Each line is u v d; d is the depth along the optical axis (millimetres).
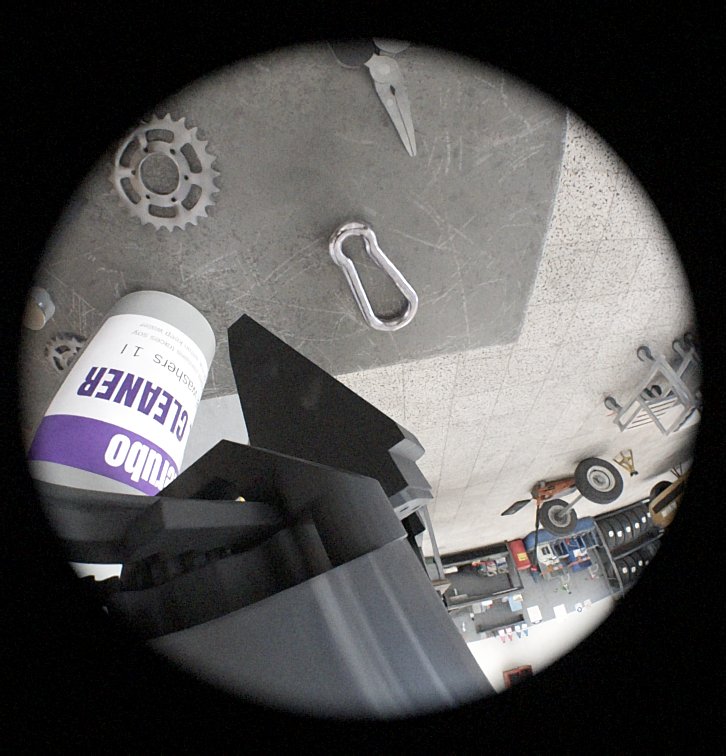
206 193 166
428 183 182
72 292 198
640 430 2602
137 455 136
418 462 2373
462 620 4805
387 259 208
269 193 176
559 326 1478
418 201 189
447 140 164
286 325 248
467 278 236
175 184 163
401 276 219
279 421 96
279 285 222
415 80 139
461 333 278
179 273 204
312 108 146
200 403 802
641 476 3837
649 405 1709
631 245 1160
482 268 231
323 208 186
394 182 179
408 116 145
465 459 2441
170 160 152
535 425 2188
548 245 1143
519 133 162
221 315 234
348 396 90
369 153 166
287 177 170
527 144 167
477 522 3926
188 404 186
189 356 197
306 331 255
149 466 140
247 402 103
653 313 1480
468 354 1550
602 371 1809
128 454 132
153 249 188
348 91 141
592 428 2379
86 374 143
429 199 189
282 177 170
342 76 135
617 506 4987
